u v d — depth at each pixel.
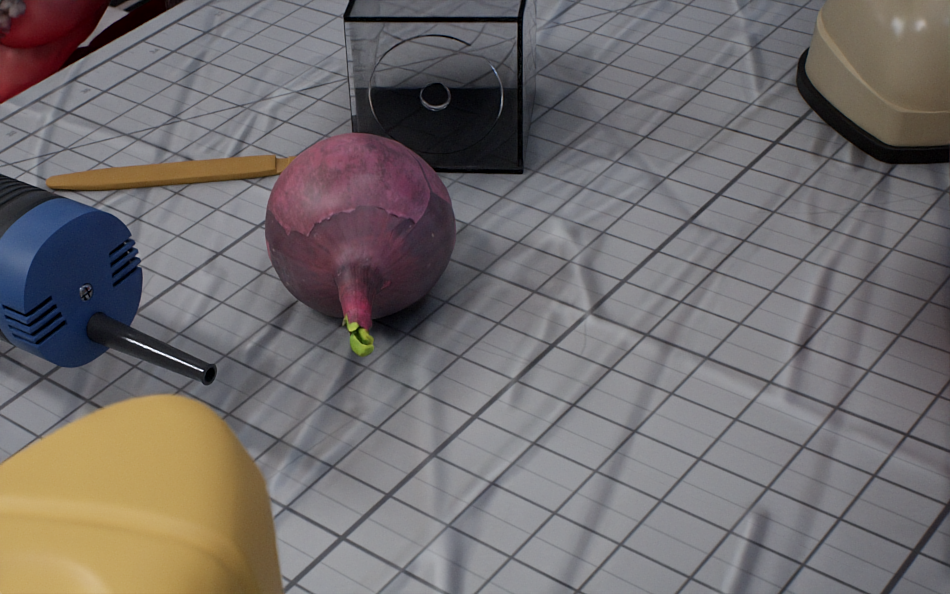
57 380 0.595
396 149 0.575
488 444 0.540
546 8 0.802
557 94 0.730
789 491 0.507
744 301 0.590
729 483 0.513
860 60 0.657
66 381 0.593
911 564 0.477
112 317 0.496
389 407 0.562
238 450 0.141
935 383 0.542
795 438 0.527
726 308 0.587
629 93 0.724
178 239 0.664
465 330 0.593
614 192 0.658
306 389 0.575
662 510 0.506
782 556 0.485
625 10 0.791
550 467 0.528
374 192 0.559
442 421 0.552
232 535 0.127
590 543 0.498
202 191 0.693
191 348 0.602
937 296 0.580
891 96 0.644
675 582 0.481
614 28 0.777
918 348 0.557
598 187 0.663
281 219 0.572
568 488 0.519
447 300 0.610
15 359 0.608
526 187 0.669
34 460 0.135
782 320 0.578
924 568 0.475
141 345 0.477
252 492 0.137
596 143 0.691
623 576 0.485
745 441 0.528
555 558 0.494
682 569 0.485
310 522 0.519
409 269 0.569
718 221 0.634
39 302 0.470
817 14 0.767
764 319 0.580
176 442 0.137
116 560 0.121
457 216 0.656
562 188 0.665
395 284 0.569
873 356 0.556
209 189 0.694
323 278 0.568
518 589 0.485
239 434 0.558
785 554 0.485
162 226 0.674
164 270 0.647
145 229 0.673
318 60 0.782
